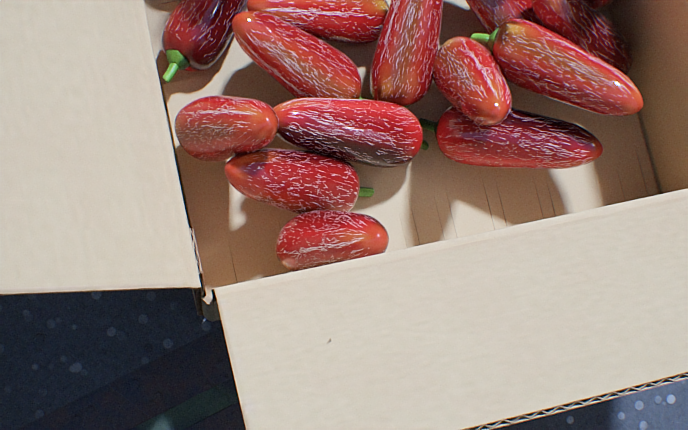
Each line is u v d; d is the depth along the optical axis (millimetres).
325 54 626
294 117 604
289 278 547
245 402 457
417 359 470
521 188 672
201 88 664
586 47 641
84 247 485
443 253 550
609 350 457
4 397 631
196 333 647
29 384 633
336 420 439
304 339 495
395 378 460
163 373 642
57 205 479
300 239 595
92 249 488
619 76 602
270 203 606
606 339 464
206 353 646
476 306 501
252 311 522
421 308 506
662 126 661
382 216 661
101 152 508
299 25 629
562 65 610
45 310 641
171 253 529
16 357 635
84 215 490
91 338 641
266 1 616
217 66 672
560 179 675
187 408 640
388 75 640
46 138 484
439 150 671
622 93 599
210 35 641
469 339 478
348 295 524
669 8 617
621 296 492
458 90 606
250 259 650
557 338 470
